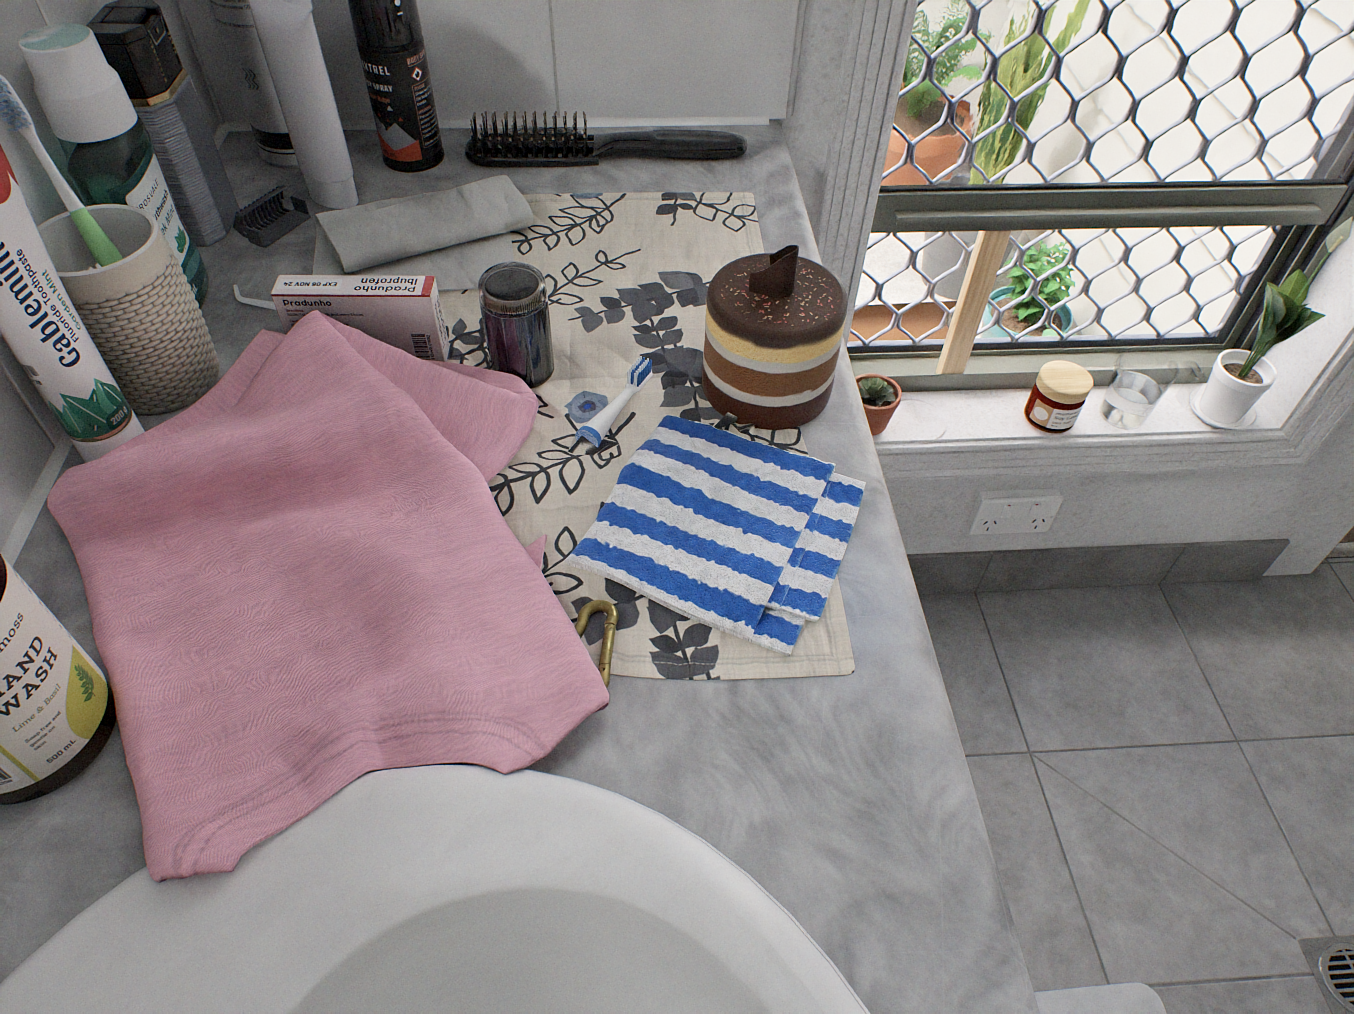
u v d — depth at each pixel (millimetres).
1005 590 1459
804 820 422
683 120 841
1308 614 1447
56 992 354
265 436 506
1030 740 1295
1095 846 1200
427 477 528
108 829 412
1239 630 1424
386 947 381
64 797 421
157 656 455
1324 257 1058
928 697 464
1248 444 1232
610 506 527
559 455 562
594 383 609
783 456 556
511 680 440
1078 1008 1067
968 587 1446
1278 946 1125
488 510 507
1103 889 1164
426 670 440
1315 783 1264
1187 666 1380
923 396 1253
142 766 418
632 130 796
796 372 549
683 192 765
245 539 502
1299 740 1305
